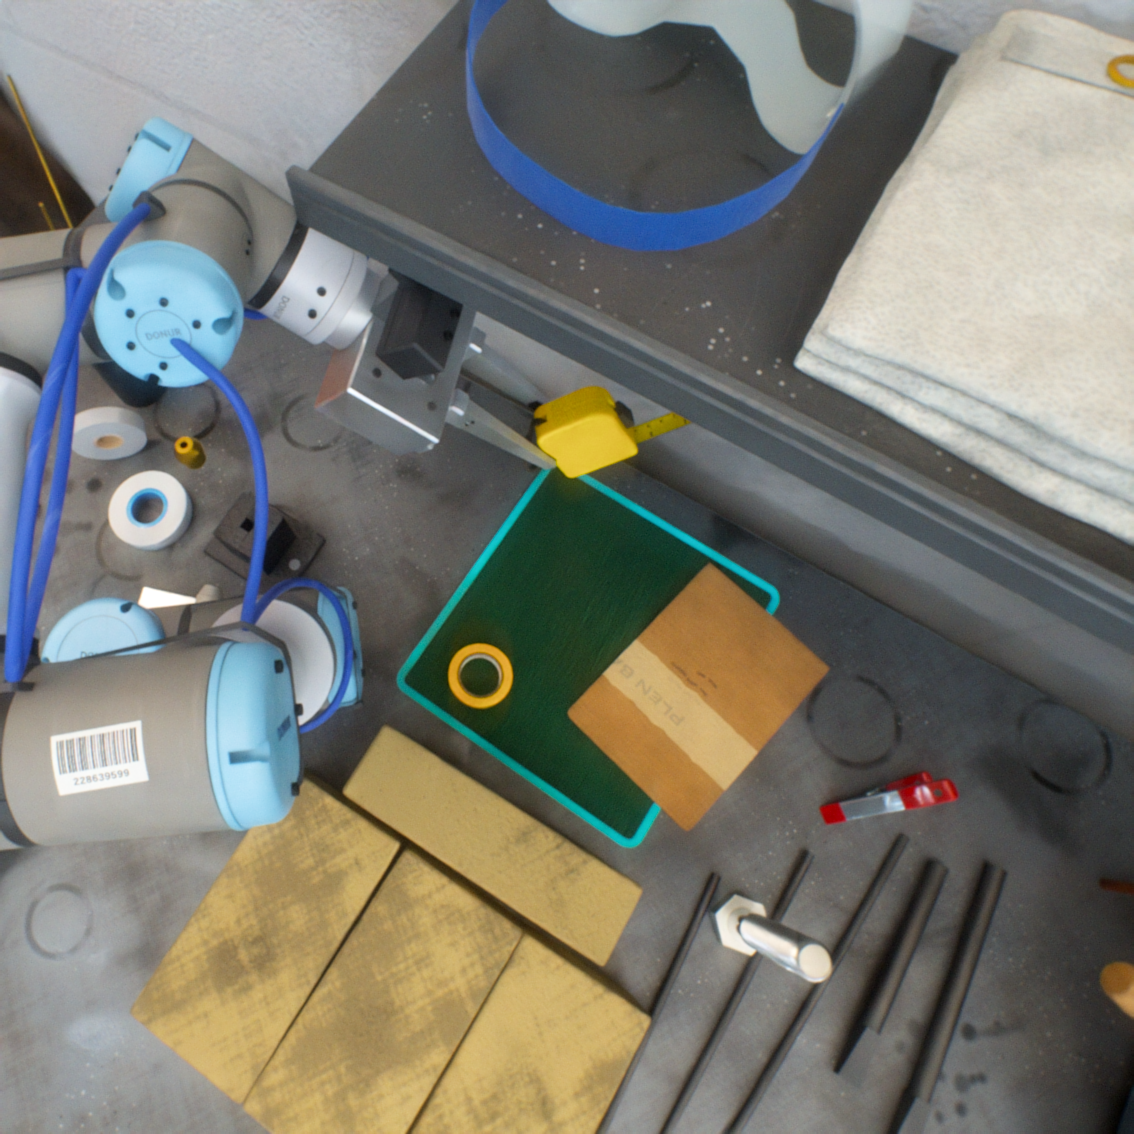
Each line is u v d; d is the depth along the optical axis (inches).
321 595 20.37
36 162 39.23
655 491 28.92
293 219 15.66
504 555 28.30
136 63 28.62
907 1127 21.29
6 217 41.37
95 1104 23.18
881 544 27.30
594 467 21.49
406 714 26.71
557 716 26.25
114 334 12.15
